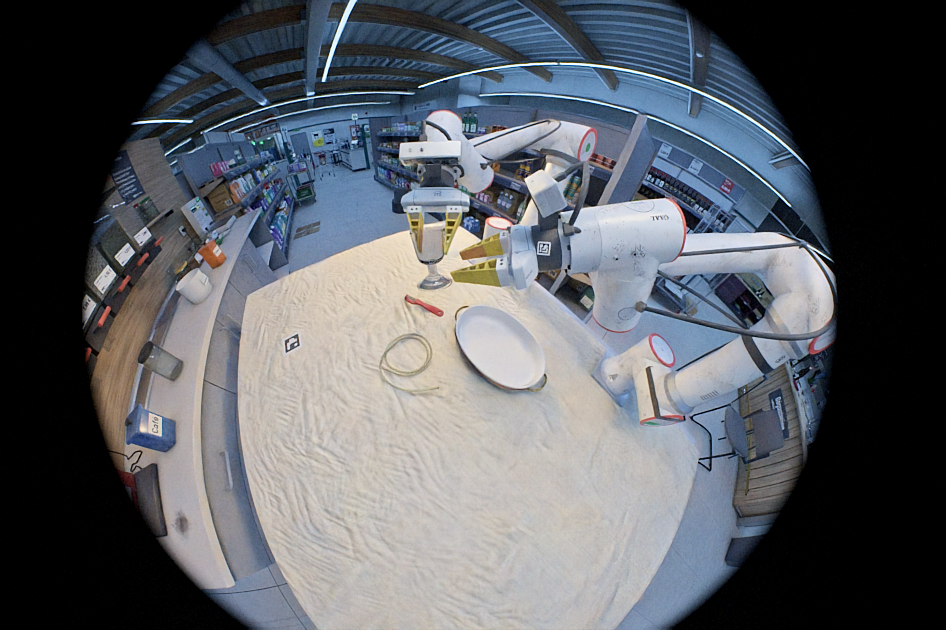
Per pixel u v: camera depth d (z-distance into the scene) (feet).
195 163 2.247
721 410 3.542
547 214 0.478
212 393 1.224
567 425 1.481
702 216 5.468
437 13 4.086
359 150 17.478
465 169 1.072
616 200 3.862
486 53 8.816
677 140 8.160
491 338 1.960
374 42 6.609
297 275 2.448
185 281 1.465
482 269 0.694
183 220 2.121
